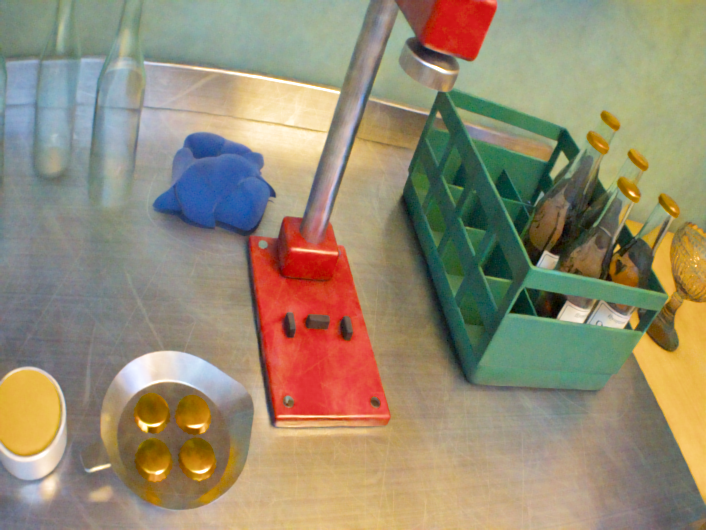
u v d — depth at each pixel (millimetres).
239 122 799
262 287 613
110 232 585
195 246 627
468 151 692
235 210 653
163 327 548
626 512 663
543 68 931
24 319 474
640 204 1229
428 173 780
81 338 496
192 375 522
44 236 539
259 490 495
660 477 726
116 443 454
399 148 930
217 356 557
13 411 388
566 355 694
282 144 808
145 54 700
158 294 567
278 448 528
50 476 409
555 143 1047
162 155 692
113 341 512
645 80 1005
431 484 576
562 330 659
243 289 621
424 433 610
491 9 378
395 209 823
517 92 950
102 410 449
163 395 504
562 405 727
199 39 719
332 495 523
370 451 569
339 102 543
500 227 628
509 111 814
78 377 473
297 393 554
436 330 710
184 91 744
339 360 600
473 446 627
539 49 904
